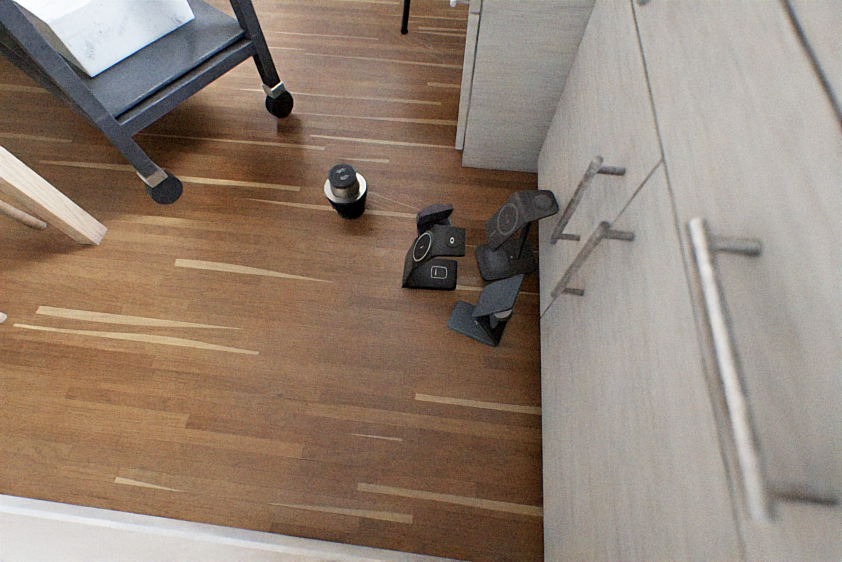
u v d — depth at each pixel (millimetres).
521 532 603
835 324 174
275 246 832
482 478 636
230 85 1057
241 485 634
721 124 263
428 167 925
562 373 533
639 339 341
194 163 936
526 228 689
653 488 297
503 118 790
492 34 644
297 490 630
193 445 660
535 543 596
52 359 727
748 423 177
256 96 1037
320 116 1002
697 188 282
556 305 593
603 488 378
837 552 164
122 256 824
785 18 220
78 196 894
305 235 844
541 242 727
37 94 1046
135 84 732
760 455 171
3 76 1079
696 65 299
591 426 421
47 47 571
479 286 788
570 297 533
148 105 728
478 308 647
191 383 706
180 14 796
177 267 811
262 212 871
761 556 199
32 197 693
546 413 586
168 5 770
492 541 598
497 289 628
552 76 697
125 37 745
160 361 724
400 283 792
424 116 1000
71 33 681
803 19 207
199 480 637
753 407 213
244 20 776
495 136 833
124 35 742
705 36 291
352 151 949
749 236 229
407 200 883
